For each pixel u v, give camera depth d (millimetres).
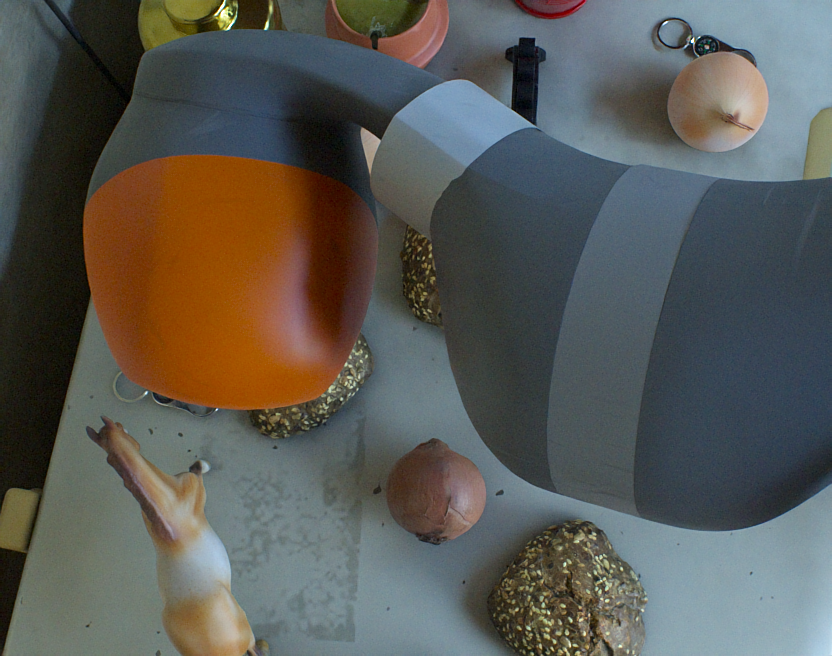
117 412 948
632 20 993
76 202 1212
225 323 468
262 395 489
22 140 1064
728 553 906
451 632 903
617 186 437
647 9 995
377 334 950
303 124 497
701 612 898
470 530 917
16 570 1225
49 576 925
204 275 467
